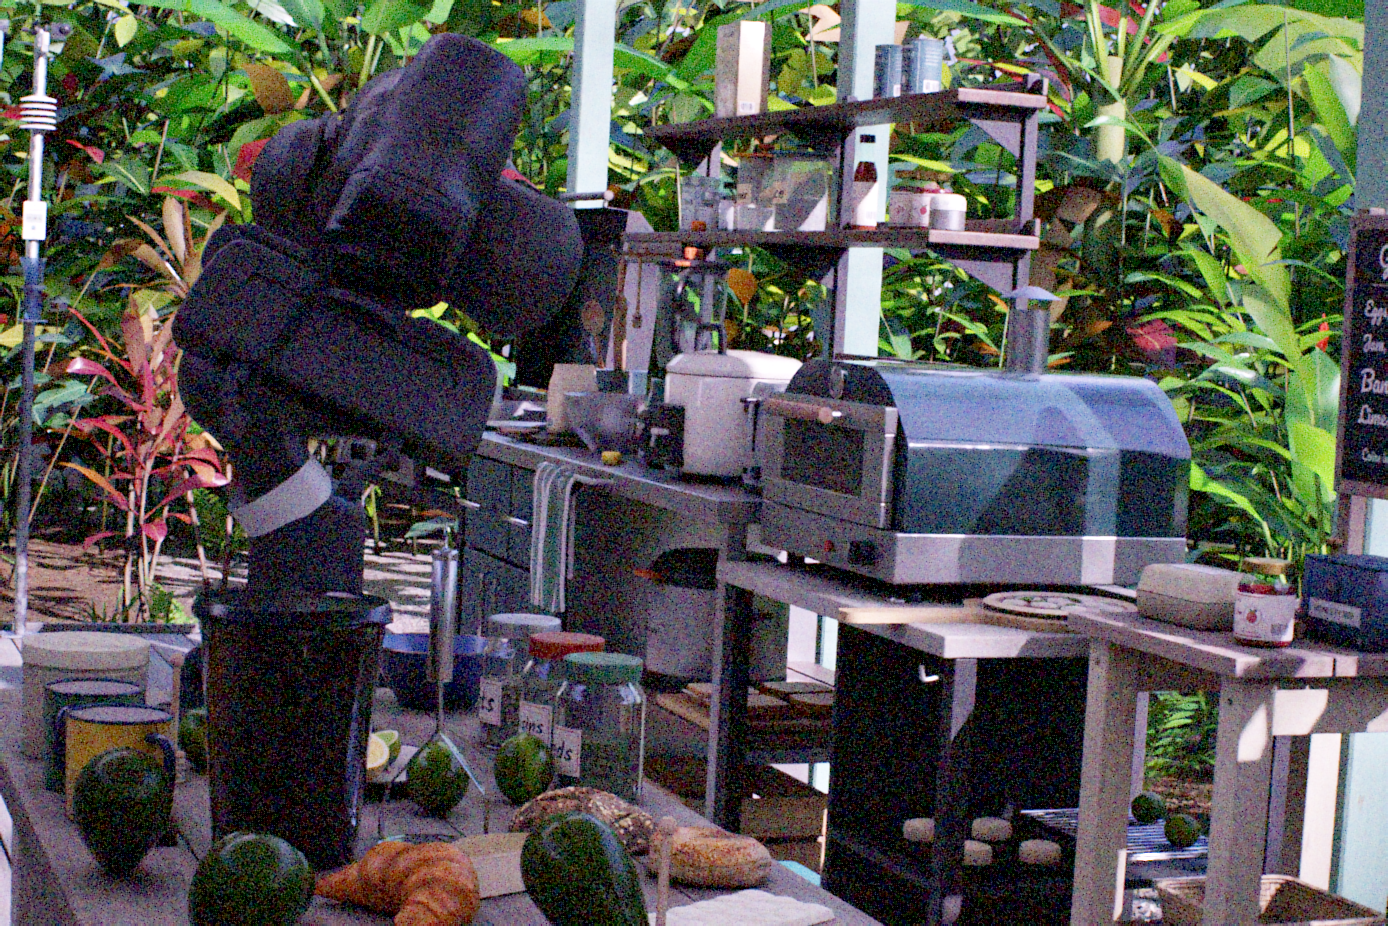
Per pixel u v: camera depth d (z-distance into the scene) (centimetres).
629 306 611.9
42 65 798.8
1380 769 349.0
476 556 544.9
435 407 153.6
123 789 170.5
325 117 202.1
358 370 152.8
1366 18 346.6
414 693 252.6
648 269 612.8
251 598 186.1
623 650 495.2
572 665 210.9
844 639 369.4
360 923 168.0
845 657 369.7
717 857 182.2
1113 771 327.5
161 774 173.1
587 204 684.3
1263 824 298.6
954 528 363.5
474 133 158.0
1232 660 293.5
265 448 230.0
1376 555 318.7
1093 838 327.9
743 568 399.4
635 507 493.4
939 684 375.6
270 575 232.6
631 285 611.6
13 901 244.3
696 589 455.8
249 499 233.7
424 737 237.9
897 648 372.6
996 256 427.1
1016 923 384.0
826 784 523.5
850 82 512.9
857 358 487.8
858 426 370.3
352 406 152.0
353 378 152.5
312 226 203.0
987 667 378.2
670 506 429.3
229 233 154.5
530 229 166.5
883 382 368.2
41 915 241.8
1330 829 340.7
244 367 151.3
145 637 826.7
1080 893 330.6
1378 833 349.9
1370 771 348.4
